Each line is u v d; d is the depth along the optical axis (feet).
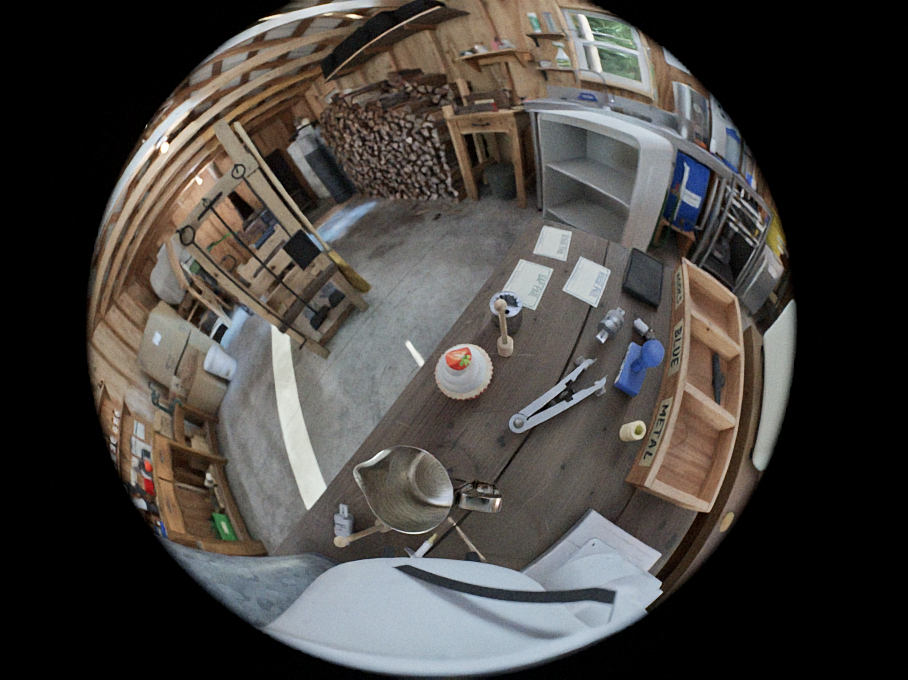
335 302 4.559
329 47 2.789
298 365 4.597
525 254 1.192
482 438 0.779
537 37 1.439
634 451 0.534
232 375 5.389
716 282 0.509
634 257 0.909
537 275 1.087
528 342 0.927
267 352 5.325
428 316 4.179
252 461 3.506
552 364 0.844
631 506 0.411
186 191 4.717
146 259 3.657
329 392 3.940
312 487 2.935
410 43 2.817
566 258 1.094
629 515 0.392
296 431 3.667
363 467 0.522
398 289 4.811
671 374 0.543
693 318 0.542
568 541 0.416
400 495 0.631
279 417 3.975
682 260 0.662
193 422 3.964
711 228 1.610
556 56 1.724
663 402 0.522
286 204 11.348
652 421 0.542
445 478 0.728
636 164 1.787
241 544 1.550
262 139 7.296
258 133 6.773
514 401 0.818
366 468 0.538
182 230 1.220
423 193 6.698
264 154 8.109
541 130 2.162
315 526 0.683
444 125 4.187
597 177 2.175
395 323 4.330
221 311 7.484
